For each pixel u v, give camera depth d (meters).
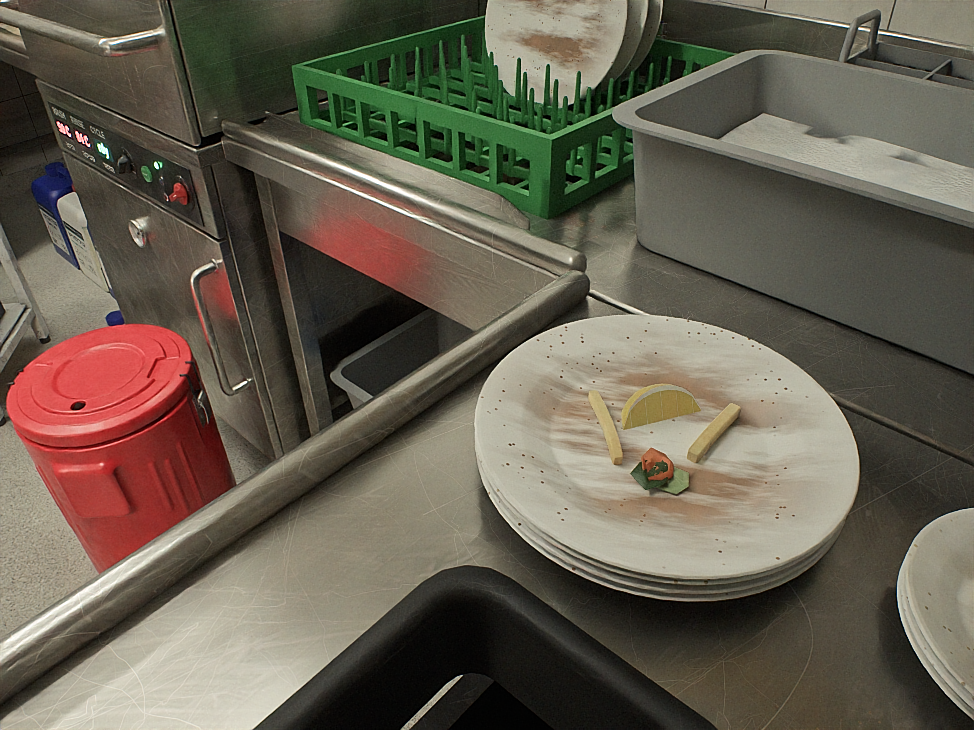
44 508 1.639
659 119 0.769
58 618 0.406
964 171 0.795
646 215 0.767
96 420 1.187
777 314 0.695
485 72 1.240
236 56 1.082
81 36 1.017
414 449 0.554
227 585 0.457
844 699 0.390
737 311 0.699
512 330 0.638
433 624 0.427
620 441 0.515
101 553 1.371
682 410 0.535
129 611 0.433
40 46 1.359
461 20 1.396
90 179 1.515
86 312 2.304
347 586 0.456
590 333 0.597
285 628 0.432
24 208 2.961
